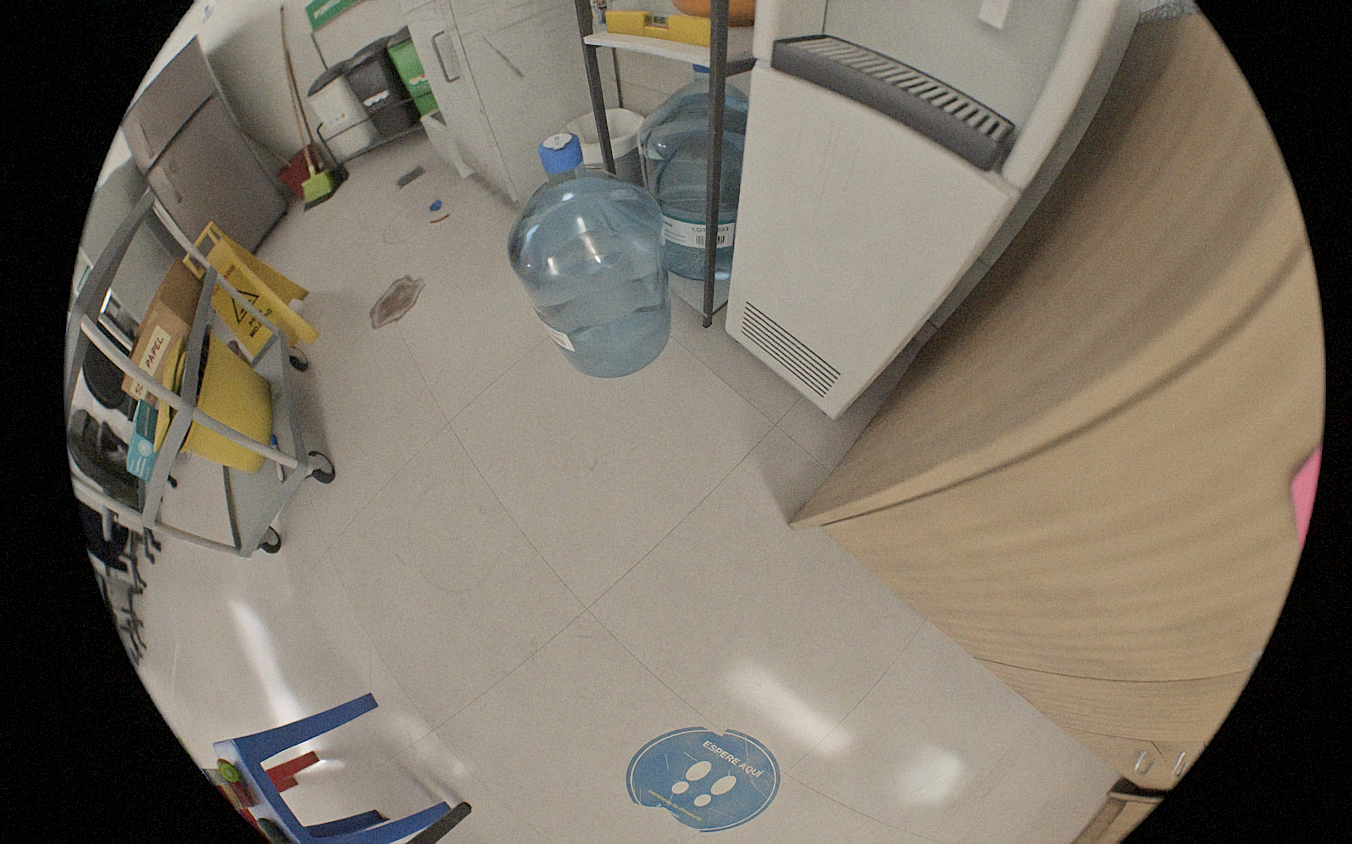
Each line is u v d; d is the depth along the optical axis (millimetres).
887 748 456
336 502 664
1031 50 163
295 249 1141
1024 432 154
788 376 740
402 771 369
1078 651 184
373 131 1262
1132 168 114
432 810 300
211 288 387
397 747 404
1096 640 157
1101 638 150
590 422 771
